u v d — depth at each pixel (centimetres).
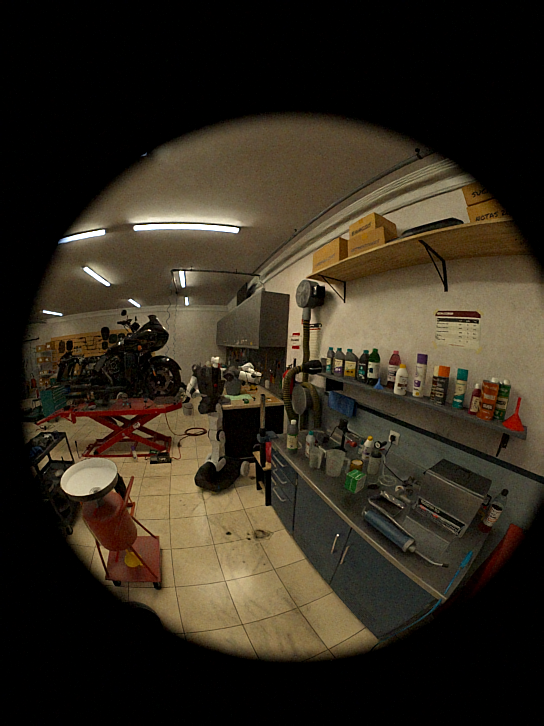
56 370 415.9
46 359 364.9
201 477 208.7
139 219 120.7
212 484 205.3
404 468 121.2
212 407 213.4
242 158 77.1
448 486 69.3
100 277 225.8
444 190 64.4
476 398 71.8
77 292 251.6
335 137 57.2
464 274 77.0
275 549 145.0
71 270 156.9
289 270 263.9
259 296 255.4
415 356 116.6
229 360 667.1
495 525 57.7
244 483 239.8
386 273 128.0
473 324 78.9
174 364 279.6
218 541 145.1
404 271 114.0
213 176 91.8
